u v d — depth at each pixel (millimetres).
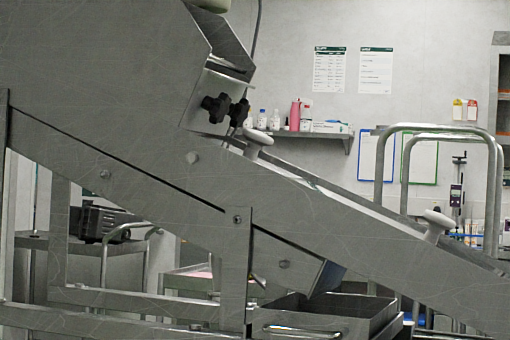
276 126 5536
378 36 5472
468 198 5267
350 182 5507
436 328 4685
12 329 4247
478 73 5265
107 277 4209
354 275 3284
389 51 5445
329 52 5570
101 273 3630
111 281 4199
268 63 5703
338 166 5535
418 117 5379
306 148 5606
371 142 5457
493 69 4926
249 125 5594
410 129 2582
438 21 5352
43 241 3729
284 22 5675
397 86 5426
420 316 4871
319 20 5599
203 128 842
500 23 5227
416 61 5391
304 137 5612
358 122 5501
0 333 2649
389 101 5440
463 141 3054
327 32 5580
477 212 5202
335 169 5541
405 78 5411
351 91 5520
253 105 5728
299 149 5620
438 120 5338
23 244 3762
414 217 5371
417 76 5387
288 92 5654
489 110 4929
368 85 5483
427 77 5367
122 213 3754
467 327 4631
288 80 5656
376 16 5479
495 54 4924
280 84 5673
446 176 5314
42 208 4378
